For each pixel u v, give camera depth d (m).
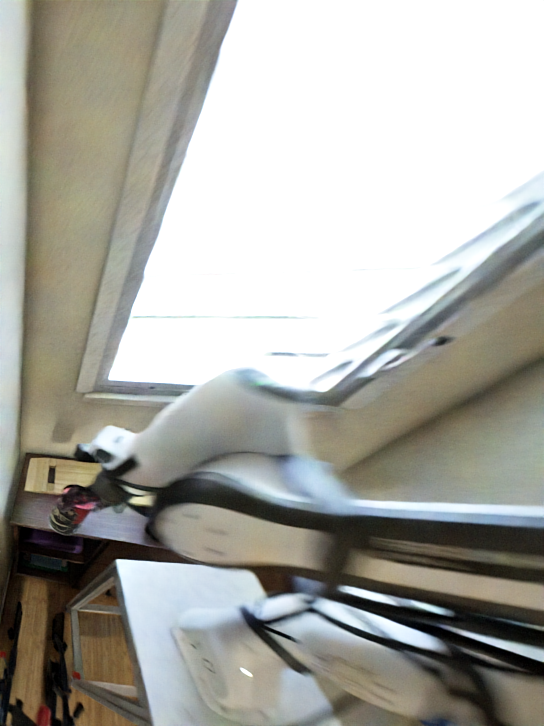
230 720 0.465
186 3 0.304
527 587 0.108
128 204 0.442
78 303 0.586
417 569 0.128
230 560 0.195
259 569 0.187
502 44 0.294
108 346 0.650
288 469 0.193
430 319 0.481
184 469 0.281
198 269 0.505
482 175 0.361
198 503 0.197
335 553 0.145
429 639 0.223
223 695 0.461
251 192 0.450
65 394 0.790
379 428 0.660
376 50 0.312
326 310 0.511
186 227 0.463
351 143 0.381
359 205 0.404
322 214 0.418
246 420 0.210
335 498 0.152
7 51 0.267
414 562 0.128
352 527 0.139
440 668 0.207
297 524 0.158
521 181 0.358
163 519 0.226
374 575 0.141
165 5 0.312
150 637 0.558
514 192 0.366
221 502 0.186
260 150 0.384
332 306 0.504
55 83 0.371
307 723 0.337
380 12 0.295
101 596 1.382
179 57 0.331
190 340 0.607
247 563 0.188
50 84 0.372
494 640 0.204
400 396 0.591
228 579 0.629
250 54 0.330
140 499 0.825
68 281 0.557
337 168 0.382
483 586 0.116
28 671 1.184
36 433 0.955
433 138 0.348
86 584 1.236
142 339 0.682
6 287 0.416
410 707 0.225
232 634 0.443
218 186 0.419
